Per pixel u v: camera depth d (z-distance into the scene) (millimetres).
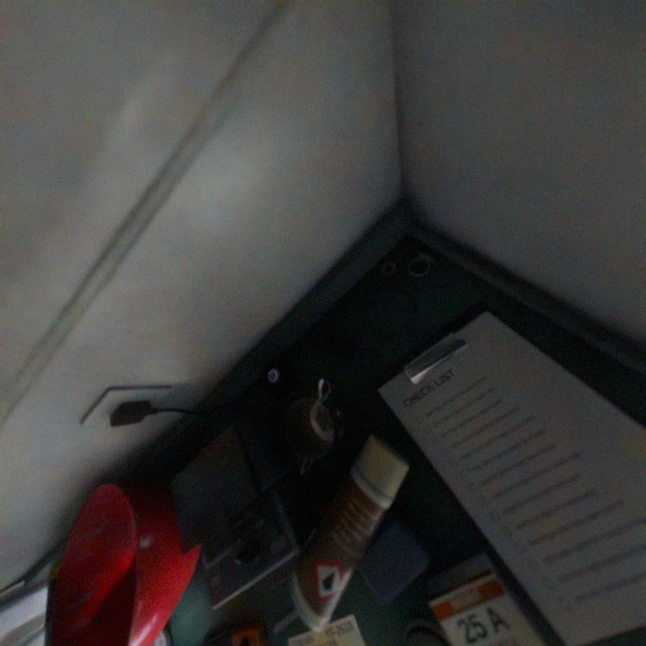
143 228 176
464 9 137
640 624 182
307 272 339
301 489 328
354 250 349
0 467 269
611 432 216
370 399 340
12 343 182
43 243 150
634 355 211
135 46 117
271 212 231
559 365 246
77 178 138
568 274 219
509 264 273
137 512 329
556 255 214
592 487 213
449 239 331
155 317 242
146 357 276
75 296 182
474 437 265
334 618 287
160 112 138
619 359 225
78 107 120
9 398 211
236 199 202
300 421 364
